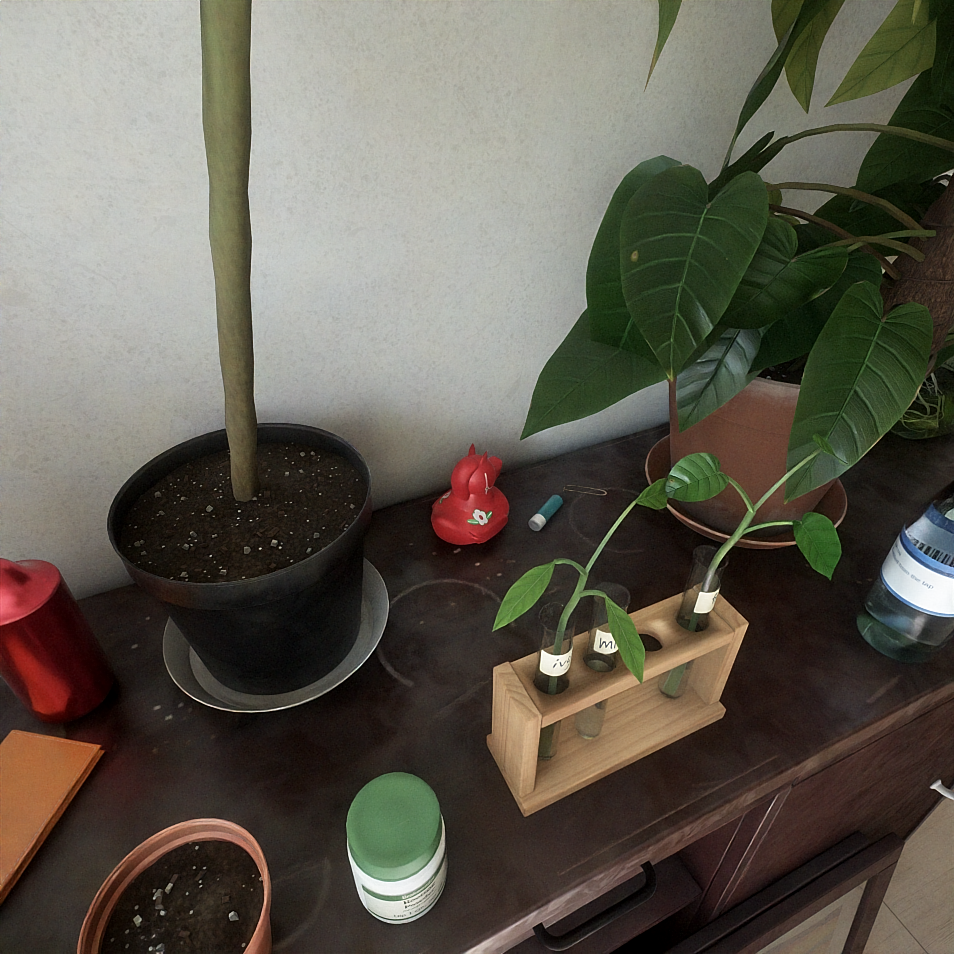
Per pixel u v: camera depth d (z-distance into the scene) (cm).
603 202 63.8
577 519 70.0
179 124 45.8
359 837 38.1
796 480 44.8
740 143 66.9
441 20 49.2
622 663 43.9
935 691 54.7
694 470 36.2
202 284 52.2
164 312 52.1
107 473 57.5
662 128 62.1
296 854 44.4
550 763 48.0
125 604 60.9
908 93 55.3
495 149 56.3
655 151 63.2
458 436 72.5
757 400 54.0
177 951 35.0
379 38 48.1
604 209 64.3
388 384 64.7
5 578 44.3
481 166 56.6
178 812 46.6
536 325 68.6
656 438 81.5
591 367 50.5
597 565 64.8
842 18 64.1
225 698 53.0
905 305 43.3
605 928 84.6
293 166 50.3
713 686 50.2
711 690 50.5
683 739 50.8
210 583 41.6
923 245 48.9
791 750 50.2
